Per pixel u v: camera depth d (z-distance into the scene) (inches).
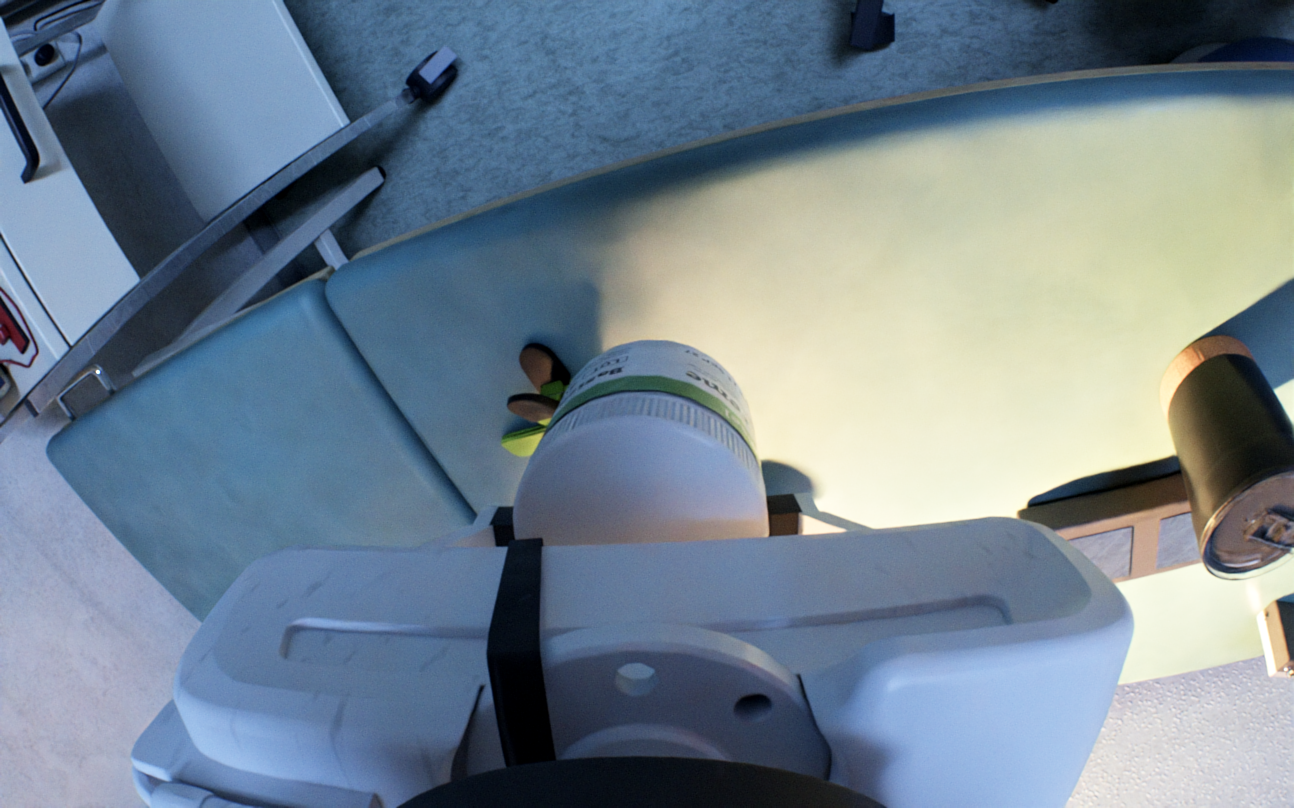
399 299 17.91
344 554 6.13
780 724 3.99
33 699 26.11
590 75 36.41
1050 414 14.93
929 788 3.78
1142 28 25.07
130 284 20.33
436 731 3.80
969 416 15.68
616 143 39.02
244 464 23.30
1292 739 16.52
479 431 20.70
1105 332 13.06
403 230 47.14
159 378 21.14
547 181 41.86
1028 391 14.71
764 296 15.08
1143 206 10.93
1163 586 17.72
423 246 16.91
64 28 25.91
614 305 16.30
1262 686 19.26
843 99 33.74
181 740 3.97
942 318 14.18
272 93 30.38
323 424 21.80
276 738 3.71
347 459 22.74
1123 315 12.64
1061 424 15.02
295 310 19.15
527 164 41.34
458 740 3.75
